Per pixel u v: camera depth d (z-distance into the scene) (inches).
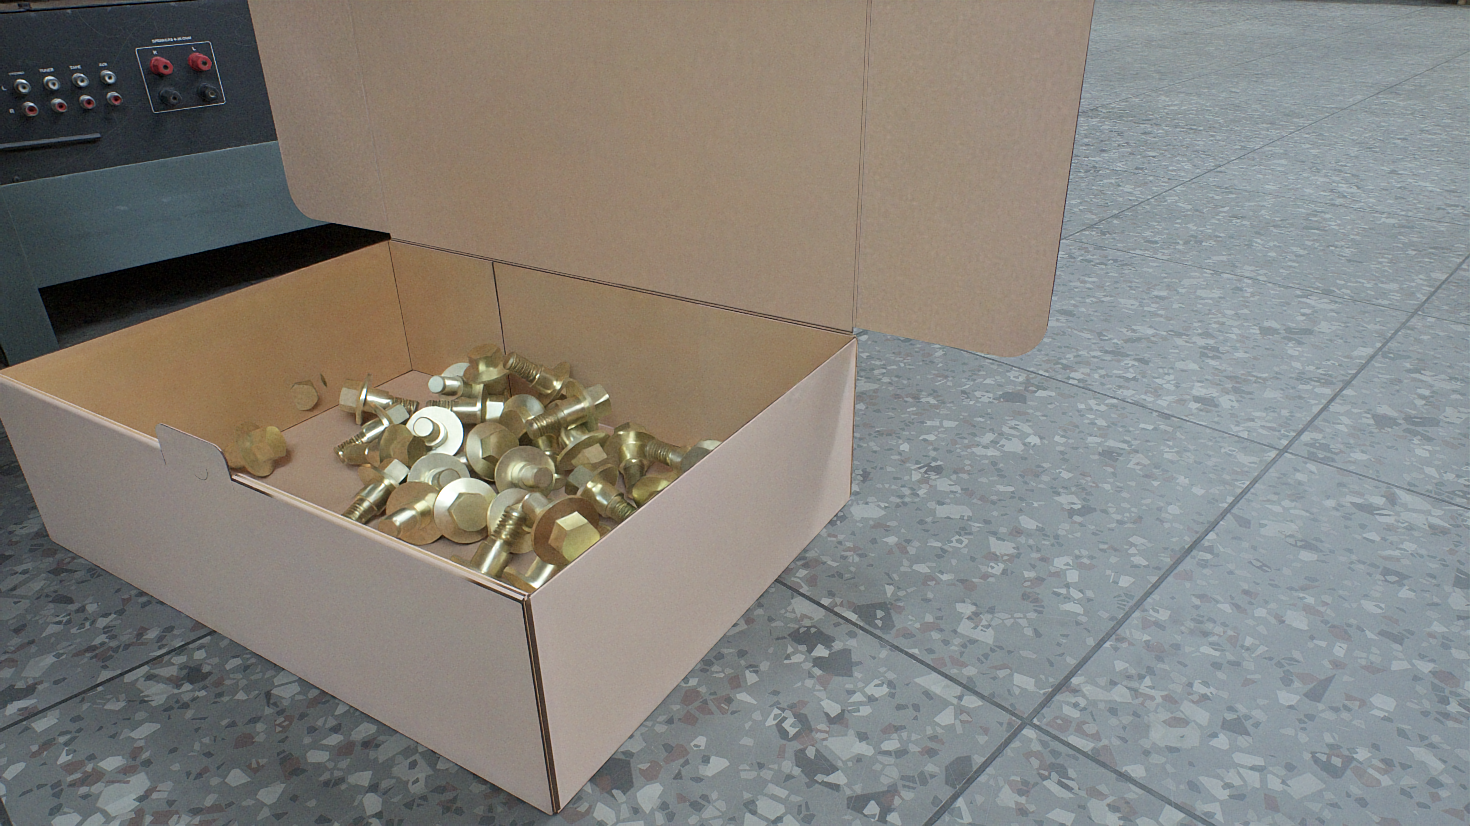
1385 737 14.96
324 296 24.57
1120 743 14.95
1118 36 94.95
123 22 30.15
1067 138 15.89
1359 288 32.25
